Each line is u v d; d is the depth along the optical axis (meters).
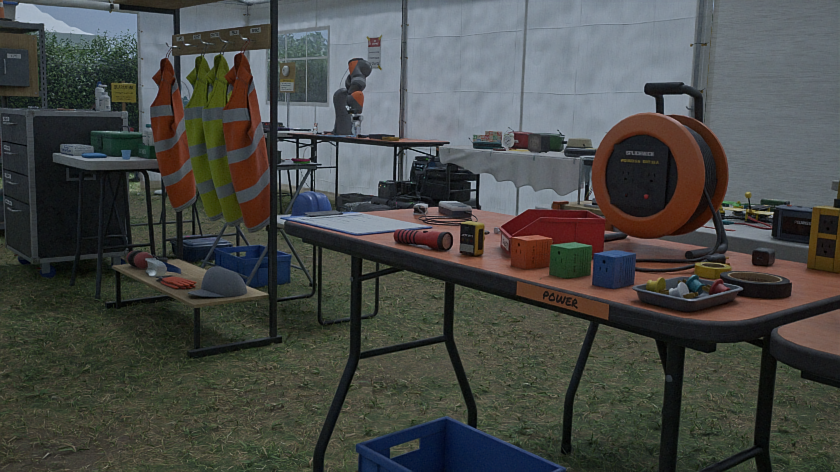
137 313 3.956
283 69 8.894
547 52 6.135
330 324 3.810
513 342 3.645
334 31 8.310
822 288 1.379
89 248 4.716
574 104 5.972
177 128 3.951
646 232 1.670
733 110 5.018
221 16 9.471
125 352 3.342
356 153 8.157
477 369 3.253
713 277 1.430
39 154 4.480
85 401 2.791
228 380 2.999
